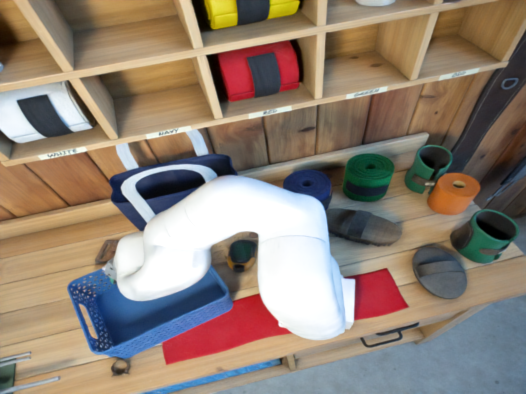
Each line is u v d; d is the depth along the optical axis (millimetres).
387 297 839
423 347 1539
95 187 971
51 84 604
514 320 1581
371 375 1485
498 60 729
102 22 613
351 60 771
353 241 943
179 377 763
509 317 1591
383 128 1040
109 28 614
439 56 755
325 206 963
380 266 892
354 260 908
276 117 905
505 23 685
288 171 1074
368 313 819
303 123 946
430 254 878
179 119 686
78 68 537
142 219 856
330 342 788
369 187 960
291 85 672
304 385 1481
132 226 1030
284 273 403
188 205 442
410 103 976
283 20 585
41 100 593
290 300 399
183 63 712
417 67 683
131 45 570
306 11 582
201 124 677
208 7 529
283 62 634
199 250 491
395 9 580
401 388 1447
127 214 828
